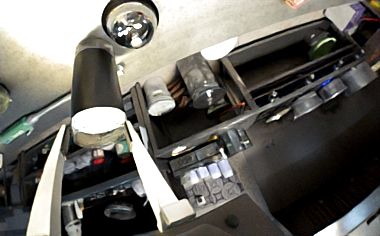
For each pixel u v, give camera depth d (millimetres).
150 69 309
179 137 1973
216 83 1334
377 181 1098
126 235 1624
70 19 157
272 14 284
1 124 226
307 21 1651
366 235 824
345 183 1344
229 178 1669
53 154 81
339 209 1163
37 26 139
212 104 1548
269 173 1639
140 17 168
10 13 100
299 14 305
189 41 282
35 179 1676
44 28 147
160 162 1348
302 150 1649
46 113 278
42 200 54
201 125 1935
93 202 1550
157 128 1795
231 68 1554
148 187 89
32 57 168
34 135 317
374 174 1179
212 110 1589
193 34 270
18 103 215
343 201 1186
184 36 267
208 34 282
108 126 194
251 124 1759
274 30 1635
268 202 1532
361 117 1599
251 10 260
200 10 229
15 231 1829
